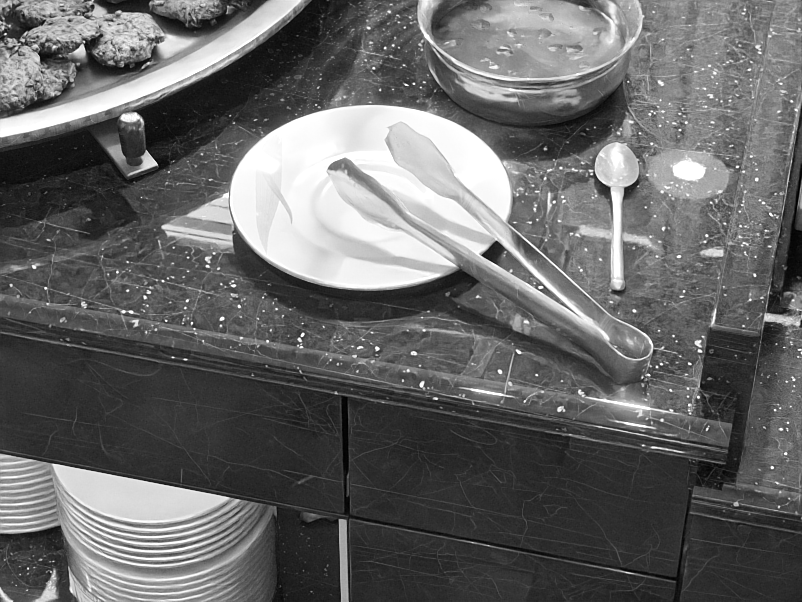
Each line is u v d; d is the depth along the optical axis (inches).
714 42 55.04
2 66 49.57
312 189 49.92
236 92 53.35
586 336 45.57
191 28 52.50
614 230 49.00
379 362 46.06
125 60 50.95
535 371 45.84
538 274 47.34
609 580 50.92
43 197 50.22
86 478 61.33
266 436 50.41
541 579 51.55
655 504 48.61
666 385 45.53
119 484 61.22
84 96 49.84
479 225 48.59
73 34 50.40
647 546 49.70
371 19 55.77
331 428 49.62
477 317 47.13
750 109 52.89
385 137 51.19
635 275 48.20
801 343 49.91
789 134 49.17
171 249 48.83
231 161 51.27
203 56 50.63
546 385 45.52
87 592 63.34
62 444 52.60
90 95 49.61
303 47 54.82
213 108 52.85
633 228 49.44
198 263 48.46
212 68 50.38
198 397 50.05
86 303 47.43
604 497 48.89
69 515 61.71
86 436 52.14
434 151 48.64
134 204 50.04
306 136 51.06
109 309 47.29
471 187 49.74
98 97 49.42
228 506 60.68
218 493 52.39
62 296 47.61
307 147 50.85
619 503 48.90
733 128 52.31
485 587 52.31
